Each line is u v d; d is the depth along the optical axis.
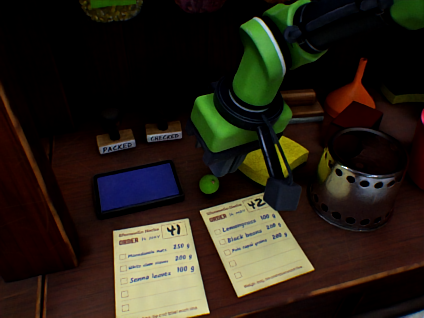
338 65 0.699
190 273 0.416
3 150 0.297
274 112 0.356
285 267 0.422
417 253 0.439
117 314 0.382
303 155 0.529
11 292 0.401
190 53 0.601
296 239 0.453
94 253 0.438
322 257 0.435
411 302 0.403
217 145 0.356
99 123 0.622
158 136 0.574
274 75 0.303
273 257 0.432
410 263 0.429
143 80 0.610
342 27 0.243
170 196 0.490
